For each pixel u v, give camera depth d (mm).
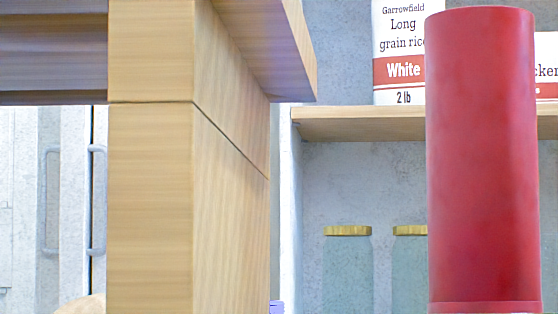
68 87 418
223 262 318
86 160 2142
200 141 280
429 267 925
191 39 271
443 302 903
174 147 270
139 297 268
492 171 896
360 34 2800
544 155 2747
